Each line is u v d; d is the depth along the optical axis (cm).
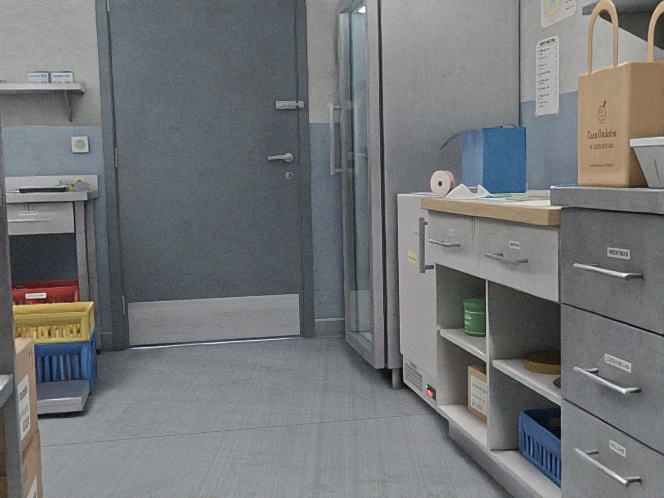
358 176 377.9
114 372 409.7
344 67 401.6
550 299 198.2
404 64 349.5
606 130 170.8
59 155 446.2
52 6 439.1
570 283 183.4
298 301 478.2
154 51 451.2
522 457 241.2
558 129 327.3
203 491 253.1
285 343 468.2
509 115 360.2
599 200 164.5
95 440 304.9
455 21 352.0
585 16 302.8
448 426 310.3
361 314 413.8
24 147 442.5
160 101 454.0
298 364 416.3
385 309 358.5
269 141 467.2
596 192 165.5
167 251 461.7
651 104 162.1
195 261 465.1
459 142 357.0
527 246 209.7
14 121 440.5
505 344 245.5
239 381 385.4
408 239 335.5
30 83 426.8
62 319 362.5
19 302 405.0
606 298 168.5
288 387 372.3
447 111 354.8
